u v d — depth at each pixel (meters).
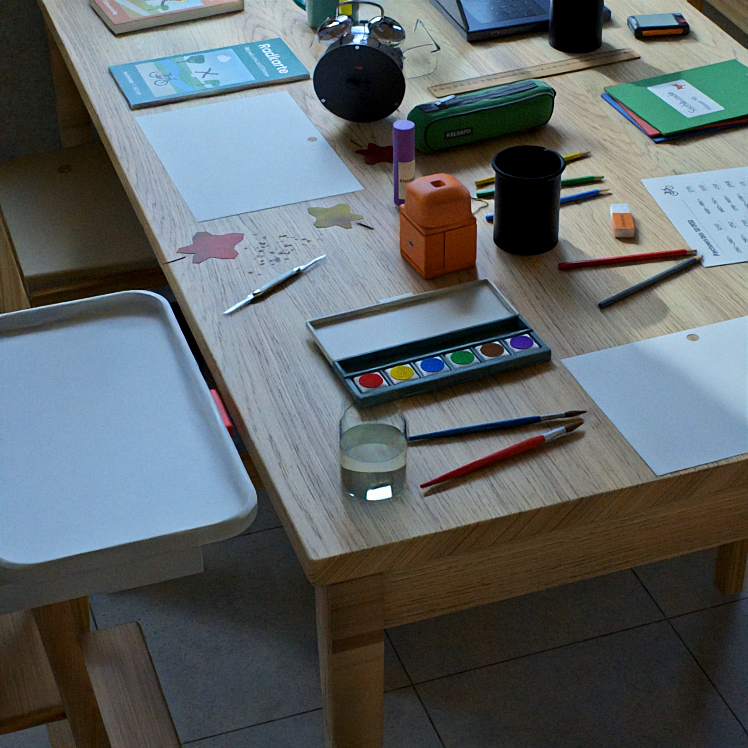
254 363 1.820
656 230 2.034
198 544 1.572
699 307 1.897
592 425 1.723
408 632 2.569
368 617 1.655
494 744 2.384
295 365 1.816
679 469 1.663
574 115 2.280
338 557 1.569
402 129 2.029
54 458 1.676
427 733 2.403
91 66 2.425
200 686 2.483
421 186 1.925
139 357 1.815
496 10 2.520
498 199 1.974
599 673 2.493
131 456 1.677
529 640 2.551
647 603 2.612
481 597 1.714
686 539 1.767
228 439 1.670
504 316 1.873
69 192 2.739
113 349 1.828
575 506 1.632
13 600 1.551
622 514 1.716
